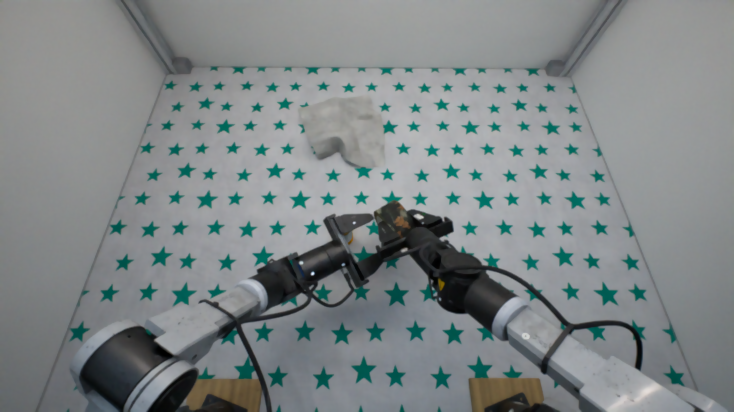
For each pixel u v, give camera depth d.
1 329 0.560
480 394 0.629
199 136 0.920
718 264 0.610
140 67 0.910
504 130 0.942
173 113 0.957
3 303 0.563
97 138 0.763
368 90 1.008
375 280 0.740
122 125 0.842
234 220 0.804
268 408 0.374
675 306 0.694
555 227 0.805
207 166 0.875
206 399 0.617
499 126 0.948
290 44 0.975
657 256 0.736
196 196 0.833
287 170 0.872
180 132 0.926
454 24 0.918
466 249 0.776
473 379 0.640
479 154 0.902
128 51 0.863
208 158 0.887
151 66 0.958
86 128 0.732
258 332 0.688
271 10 0.879
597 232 0.800
